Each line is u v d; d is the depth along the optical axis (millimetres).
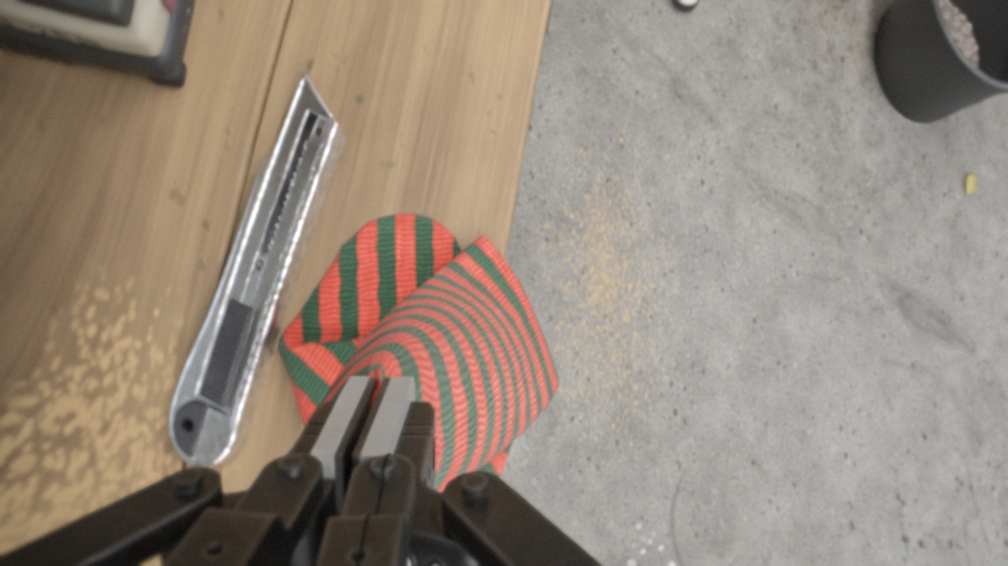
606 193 1322
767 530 1284
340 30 385
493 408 258
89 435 321
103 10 301
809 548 1297
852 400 1368
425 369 196
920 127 1517
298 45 378
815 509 1312
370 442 136
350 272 361
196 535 93
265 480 117
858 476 1344
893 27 1417
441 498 129
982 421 1430
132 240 340
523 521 116
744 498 1284
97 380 325
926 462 1383
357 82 382
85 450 319
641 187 1341
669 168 1362
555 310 1261
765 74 1448
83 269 332
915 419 1394
